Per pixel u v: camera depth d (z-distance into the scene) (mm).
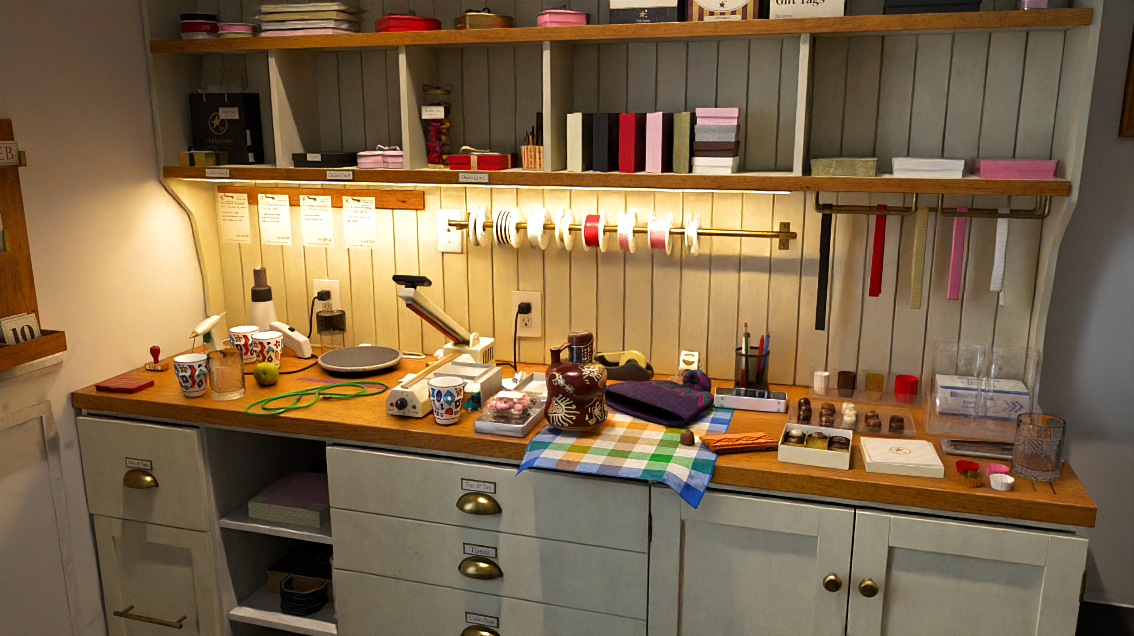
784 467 1654
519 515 1825
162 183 2362
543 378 2173
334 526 1975
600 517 1769
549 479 1785
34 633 2073
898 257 2022
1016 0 1835
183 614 2185
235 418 1992
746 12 1859
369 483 1920
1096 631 1886
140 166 2294
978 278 1974
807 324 2110
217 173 2286
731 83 2042
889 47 1926
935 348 2034
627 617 1804
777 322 2131
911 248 2003
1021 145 1891
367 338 2488
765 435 1787
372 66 2302
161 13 2298
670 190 2139
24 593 2039
